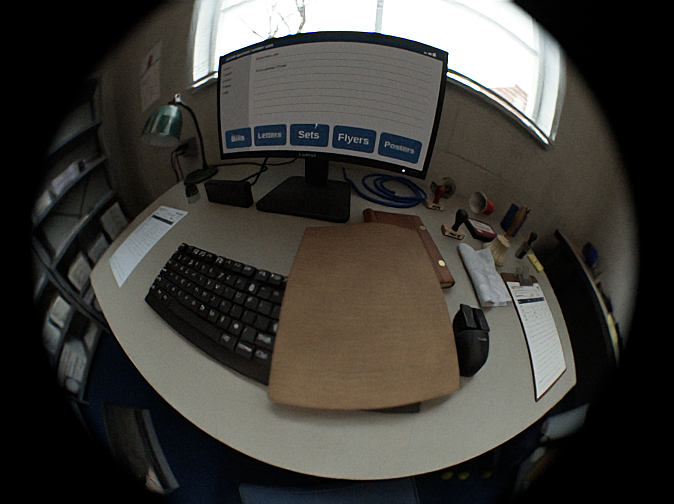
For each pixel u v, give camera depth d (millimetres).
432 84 181
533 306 212
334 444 103
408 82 192
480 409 108
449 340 169
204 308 179
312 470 76
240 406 121
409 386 135
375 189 483
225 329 167
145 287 192
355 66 191
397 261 247
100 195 458
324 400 127
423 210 429
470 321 178
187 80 321
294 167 574
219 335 160
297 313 187
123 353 431
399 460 83
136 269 211
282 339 166
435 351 160
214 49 274
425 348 163
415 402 130
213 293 203
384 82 204
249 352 154
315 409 133
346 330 178
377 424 121
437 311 195
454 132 413
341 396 130
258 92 240
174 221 330
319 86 228
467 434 87
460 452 69
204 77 314
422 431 107
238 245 289
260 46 158
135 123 404
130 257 227
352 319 187
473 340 155
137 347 117
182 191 455
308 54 179
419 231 327
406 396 128
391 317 190
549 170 290
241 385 139
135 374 393
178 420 347
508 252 348
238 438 91
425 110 222
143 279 201
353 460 88
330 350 162
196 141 579
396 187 514
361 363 154
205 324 165
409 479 137
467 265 281
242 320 178
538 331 166
